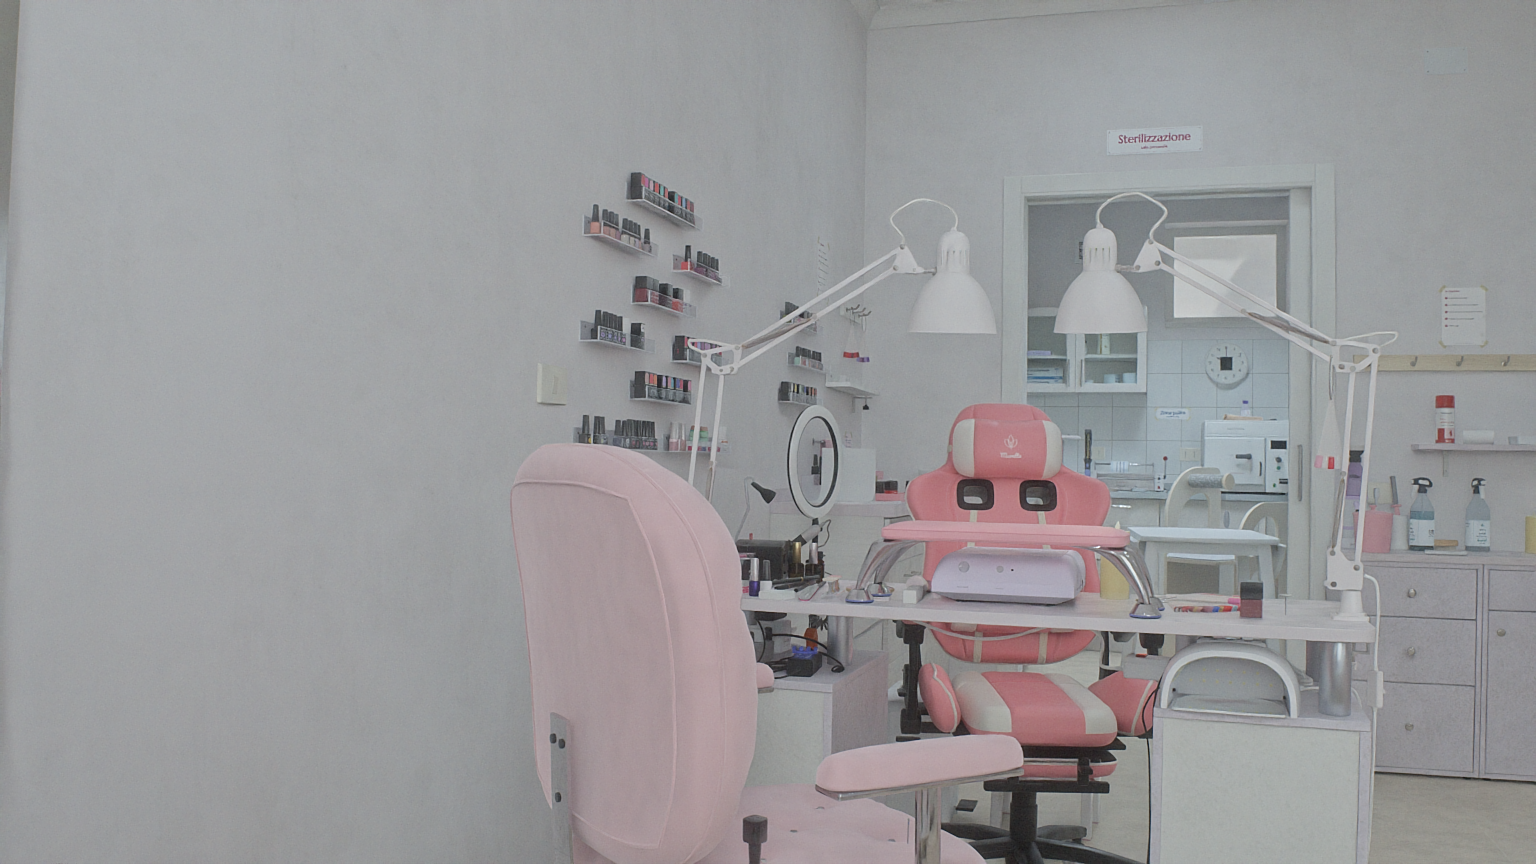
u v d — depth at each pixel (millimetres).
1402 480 4513
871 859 1554
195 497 1586
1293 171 4646
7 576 1316
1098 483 3270
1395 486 4462
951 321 2300
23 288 1332
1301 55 4657
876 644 3830
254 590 1694
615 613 1436
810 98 4356
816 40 4425
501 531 2340
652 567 1352
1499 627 4051
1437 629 4109
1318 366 4602
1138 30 4845
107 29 1434
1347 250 4592
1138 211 7482
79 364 1407
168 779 1540
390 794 2001
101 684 1439
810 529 2716
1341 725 1953
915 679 2872
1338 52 4617
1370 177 4573
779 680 2271
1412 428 4508
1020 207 4958
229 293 1641
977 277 5013
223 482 1635
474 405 2244
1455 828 3506
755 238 3782
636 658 1413
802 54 4255
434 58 2102
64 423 1387
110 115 1442
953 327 2299
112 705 1455
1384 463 4534
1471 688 4072
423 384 2086
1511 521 4397
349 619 1898
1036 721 2676
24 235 1331
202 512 1598
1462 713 4078
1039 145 4951
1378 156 4566
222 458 1633
